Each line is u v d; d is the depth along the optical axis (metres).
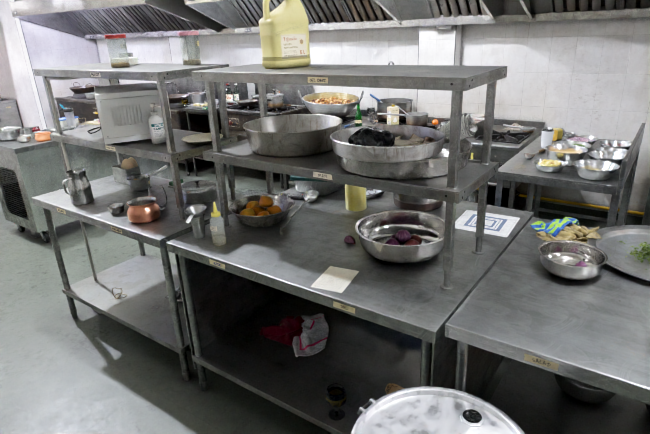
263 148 2.103
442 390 1.443
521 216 2.358
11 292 3.629
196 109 5.889
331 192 2.797
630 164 3.006
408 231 2.181
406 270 1.890
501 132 4.324
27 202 4.283
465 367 1.525
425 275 1.846
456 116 1.523
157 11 6.358
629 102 4.014
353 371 2.312
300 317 2.711
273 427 2.295
